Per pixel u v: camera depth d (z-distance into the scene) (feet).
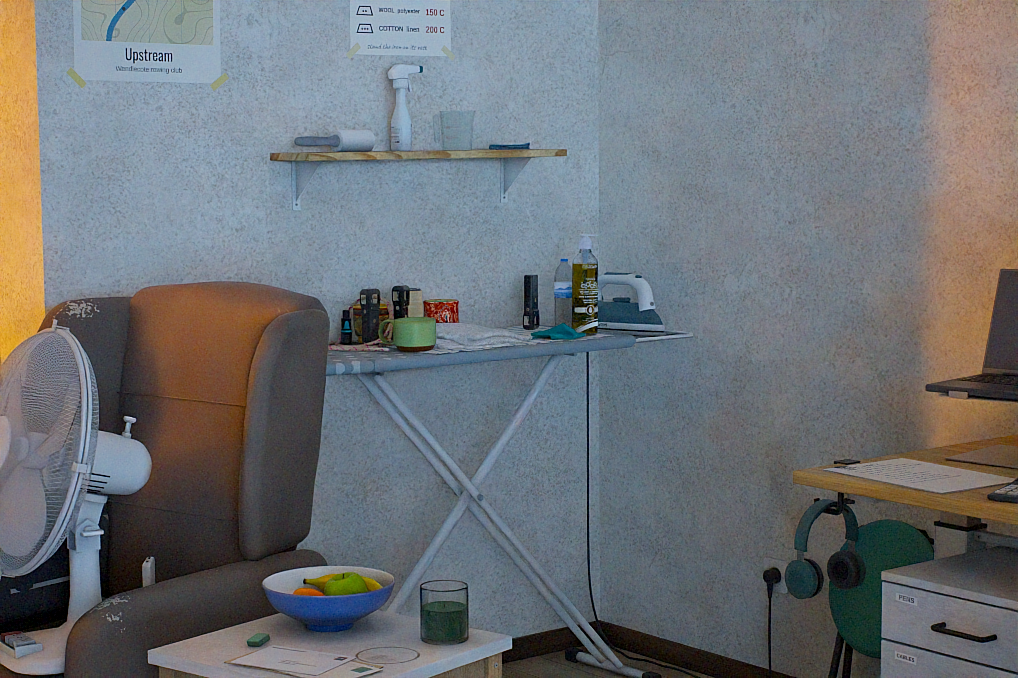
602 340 15.088
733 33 15.436
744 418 15.654
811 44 14.795
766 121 15.223
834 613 14.483
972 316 13.786
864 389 14.630
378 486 15.664
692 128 15.881
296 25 14.843
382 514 15.711
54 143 13.699
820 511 12.238
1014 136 13.392
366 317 14.506
